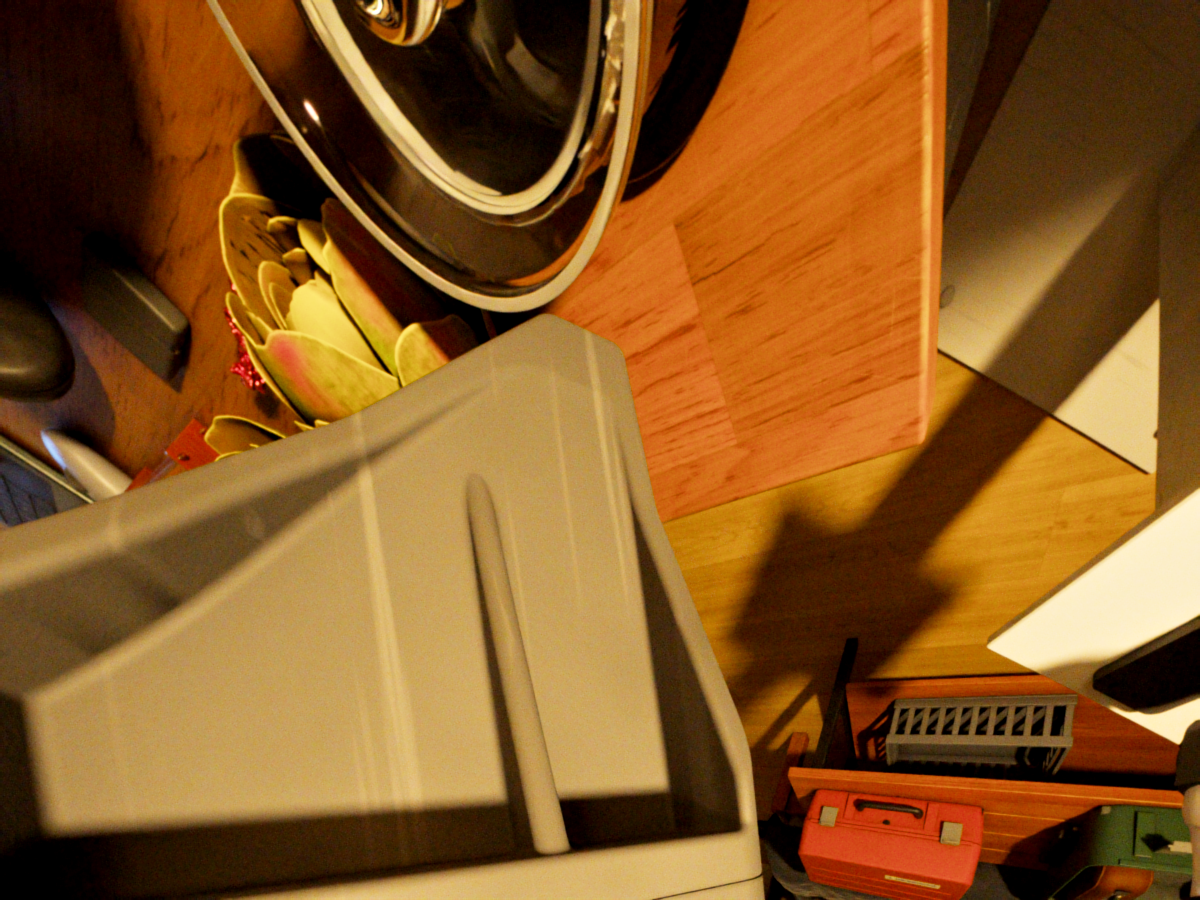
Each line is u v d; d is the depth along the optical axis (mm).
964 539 833
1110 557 249
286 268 144
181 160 154
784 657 1312
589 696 53
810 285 141
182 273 193
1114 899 800
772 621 1194
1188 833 683
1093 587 268
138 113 143
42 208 180
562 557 52
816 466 193
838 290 140
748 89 109
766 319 153
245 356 204
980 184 458
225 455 229
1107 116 393
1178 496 218
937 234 132
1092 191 437
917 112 105
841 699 1109
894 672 1223
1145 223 443
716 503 225
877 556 924
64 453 317
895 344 148
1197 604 256
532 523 50
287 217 123
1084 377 571
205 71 130
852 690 1120
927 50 97
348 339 136
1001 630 324
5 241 198
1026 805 851
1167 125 386
